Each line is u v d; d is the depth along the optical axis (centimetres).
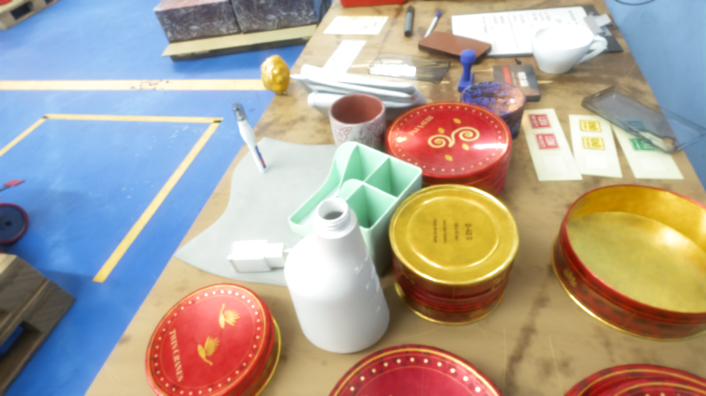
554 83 71.3
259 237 54.4
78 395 119.4
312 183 60.6
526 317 42.0
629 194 46.7
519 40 83.2
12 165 213.7
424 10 101.6
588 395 34.7
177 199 176.3
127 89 259.5
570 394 34.8
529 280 44.9
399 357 35.1
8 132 240.2
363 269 33.2
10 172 209.2
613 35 79.7
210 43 272.2
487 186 49.6
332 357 41.7
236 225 56.6
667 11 114.9
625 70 71.3
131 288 145.0
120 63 291.1
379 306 38.0
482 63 79.5
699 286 41.4
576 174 55.1
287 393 39.8
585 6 90.4
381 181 48.8
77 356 128.5
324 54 91.6
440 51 82.5
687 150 100.1
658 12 120.2
